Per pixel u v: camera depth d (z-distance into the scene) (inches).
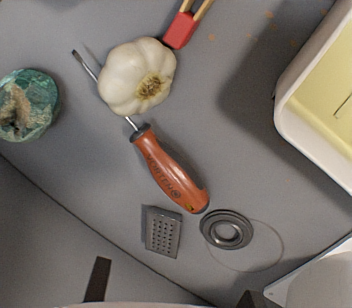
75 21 7.55
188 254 10.96
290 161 7.67
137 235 11.35
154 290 11.52
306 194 8.00
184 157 8.75
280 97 5.16
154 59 6.26
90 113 9.05
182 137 8.42
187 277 11.78
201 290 11.99
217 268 10.87
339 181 5.44
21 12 7.88
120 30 7.31
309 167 7.55
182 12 6.04
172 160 7.99
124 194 10.39
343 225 8.06
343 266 7.84
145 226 10.90
